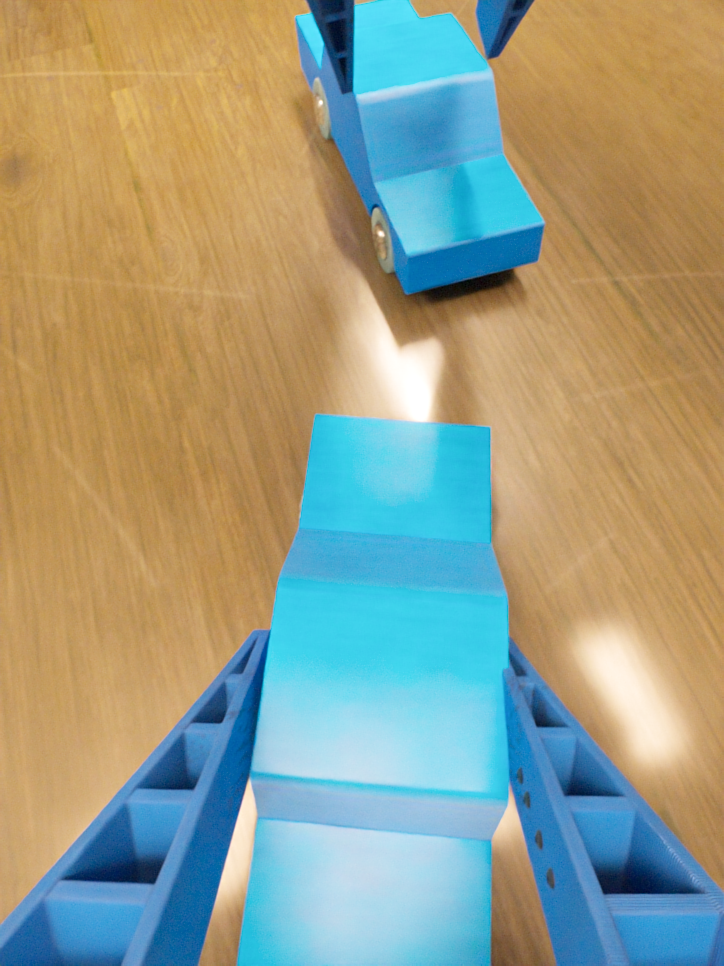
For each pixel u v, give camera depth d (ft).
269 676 0.385
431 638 0.394
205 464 0.613
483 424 0.629
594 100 0.852
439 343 0.673
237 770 0.336
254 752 0.366
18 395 0.651
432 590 0.409
